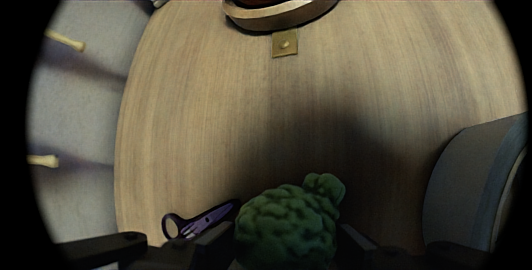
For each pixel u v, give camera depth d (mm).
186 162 142
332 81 106
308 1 97
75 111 166
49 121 122
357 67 101
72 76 155
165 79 180
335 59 108
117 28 224
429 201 66
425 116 80
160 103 175
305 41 118
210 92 143
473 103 66
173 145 152
